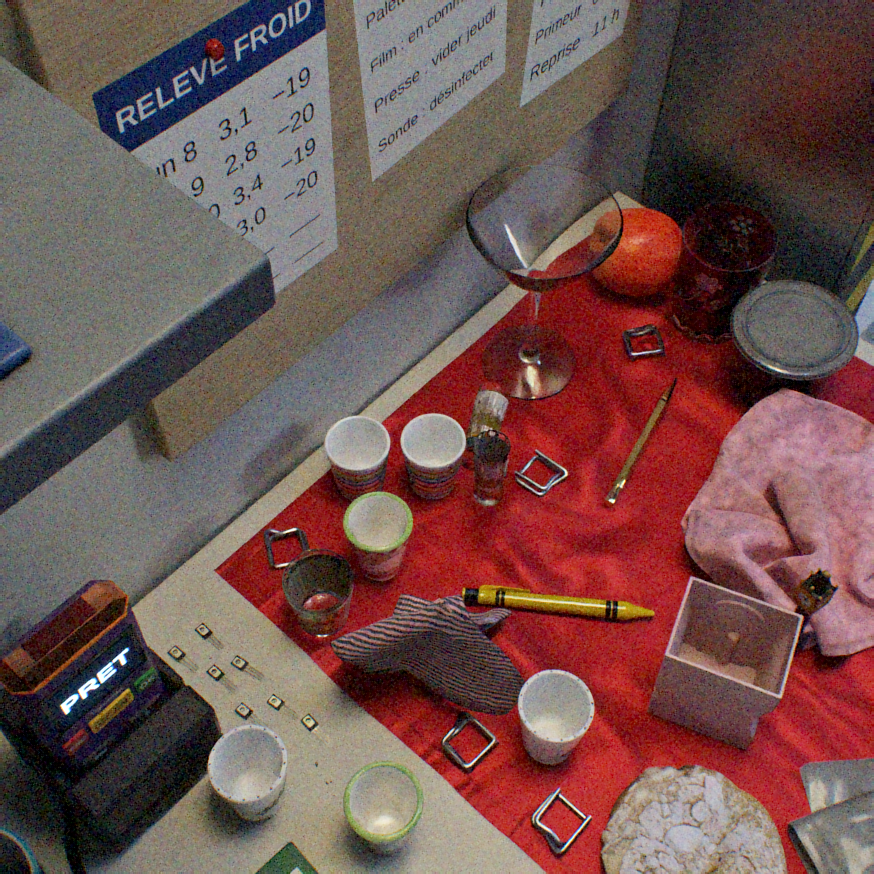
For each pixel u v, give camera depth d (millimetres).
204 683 893
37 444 294
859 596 928
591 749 866
